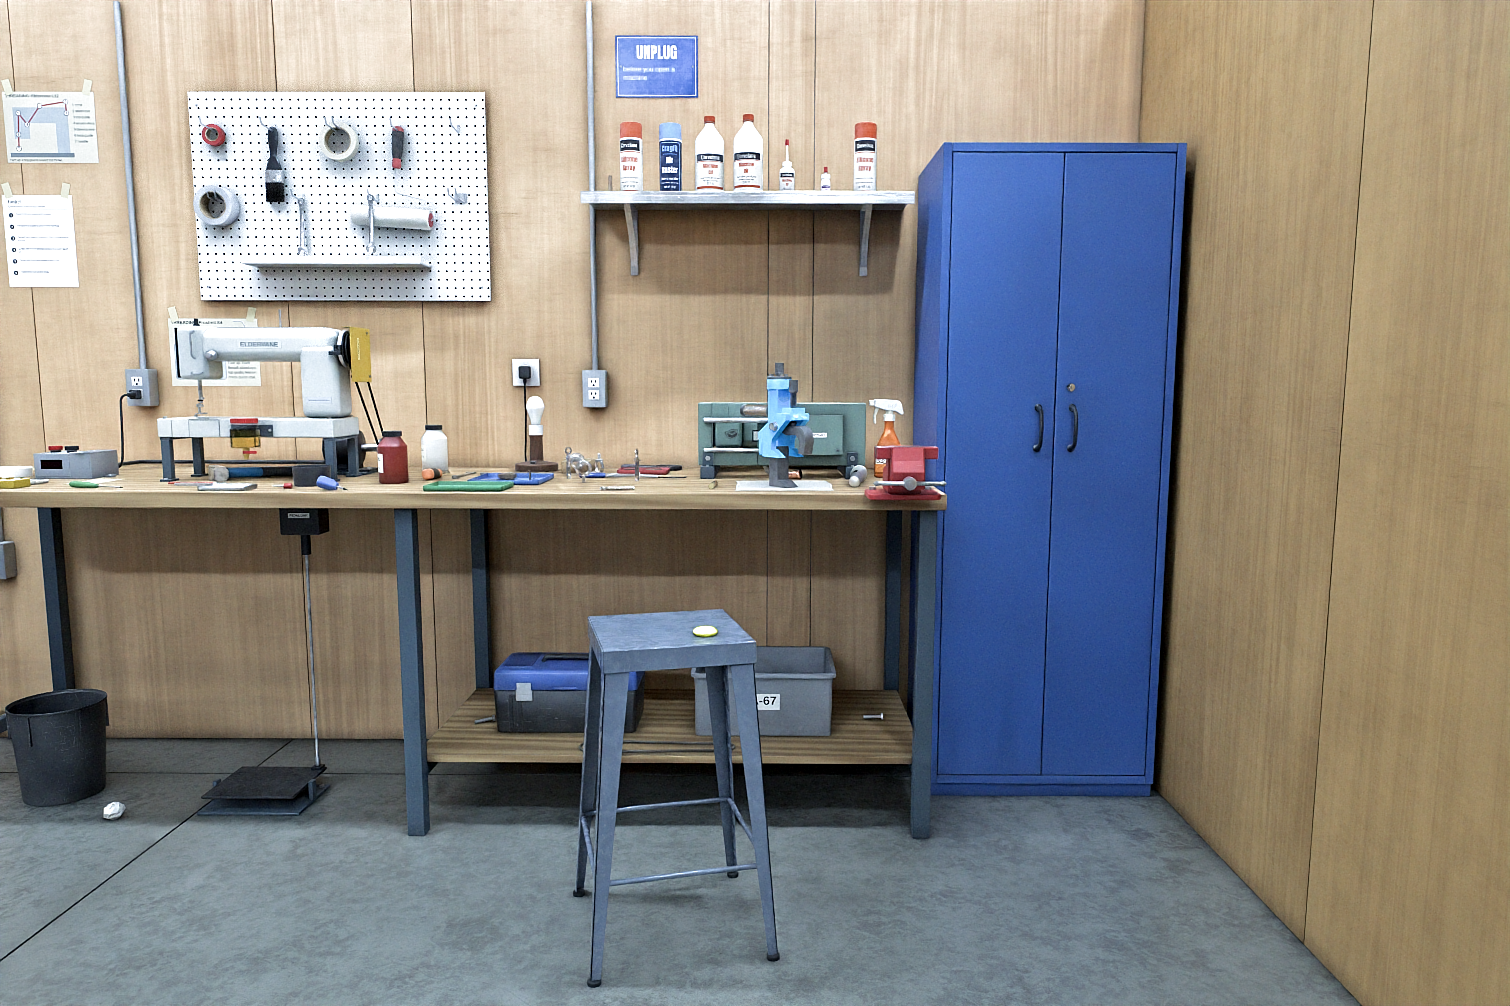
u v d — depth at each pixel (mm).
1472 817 1641
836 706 3091
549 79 3109
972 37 3088
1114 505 2810
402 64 3106
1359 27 1961
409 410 3237
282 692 3355
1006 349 2758
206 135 3084
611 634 2089
